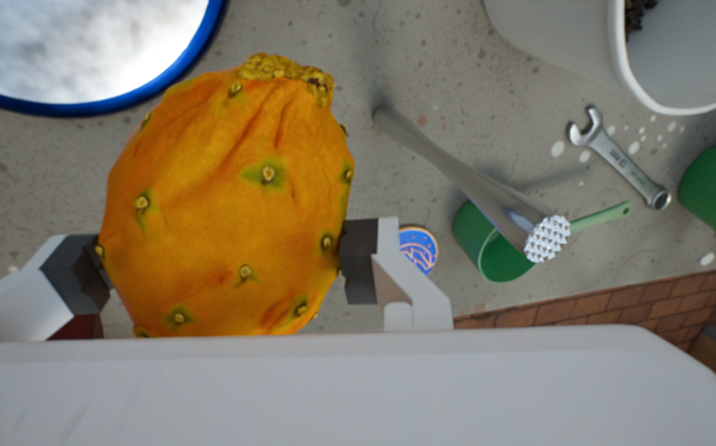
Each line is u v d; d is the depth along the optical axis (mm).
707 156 607
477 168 499
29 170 351
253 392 78
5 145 338
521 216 253
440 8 402
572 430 67
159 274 111
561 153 531
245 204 106
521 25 374
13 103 306
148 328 122
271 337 88
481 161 496
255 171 105
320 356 82
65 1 287
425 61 420
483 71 446
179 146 107
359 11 379
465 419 70
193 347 87
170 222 106
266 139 107
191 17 314
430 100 441
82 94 315
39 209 367
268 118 108
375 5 382
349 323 542
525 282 618
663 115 559
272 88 109
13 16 282
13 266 380
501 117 478
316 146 114
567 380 73
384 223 124
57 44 296
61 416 79
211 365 83
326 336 87
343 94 408
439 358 79
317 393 76
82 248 131
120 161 120
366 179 458
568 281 650
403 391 75
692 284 2363
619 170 567
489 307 617
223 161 106
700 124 590
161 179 107
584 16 300
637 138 562
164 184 106
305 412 74
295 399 76
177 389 80
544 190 550
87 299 132
